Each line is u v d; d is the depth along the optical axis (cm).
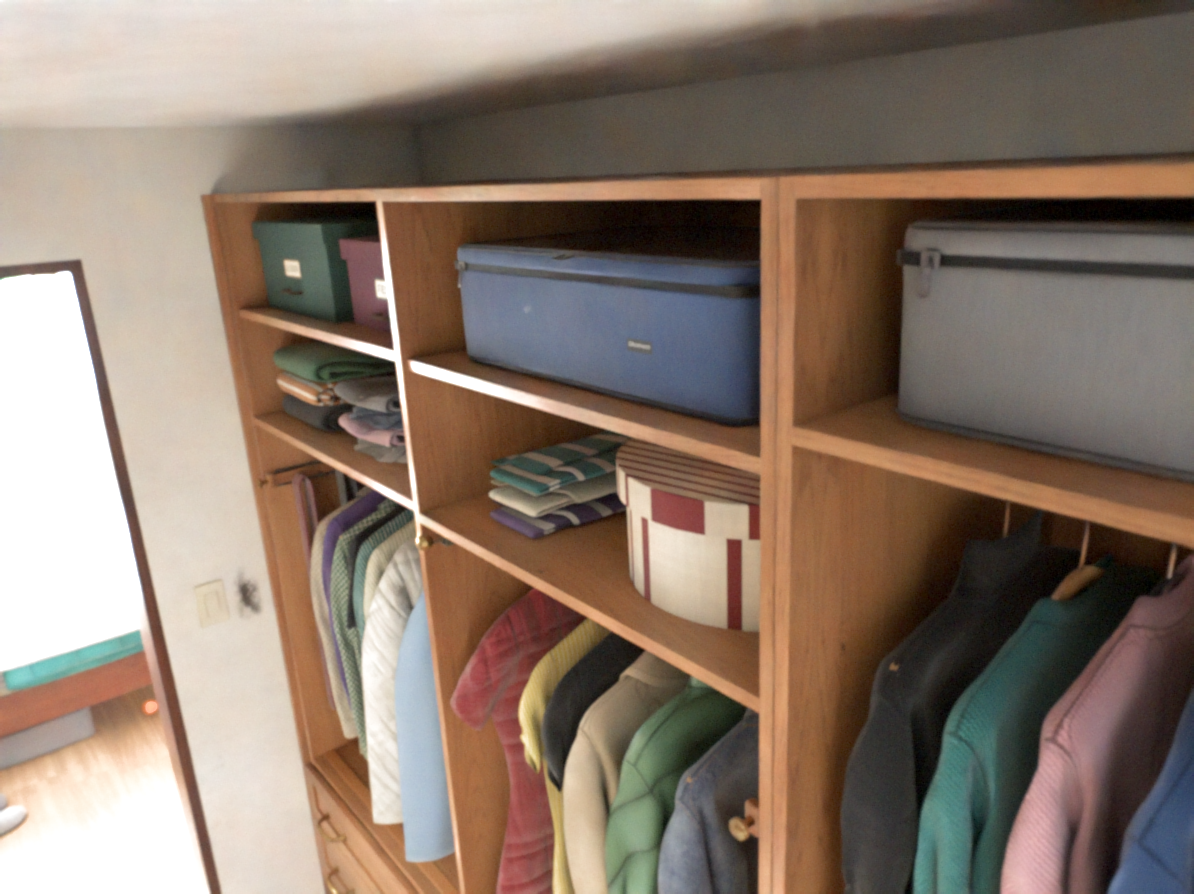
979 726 82.3
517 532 141.3
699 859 121.6
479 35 90.8
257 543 231.9
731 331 94.8
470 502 155.3
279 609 236.7
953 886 85.7
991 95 118.7
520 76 131.9
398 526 204.7
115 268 198.4
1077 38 109.1
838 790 101.5
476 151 217.4
